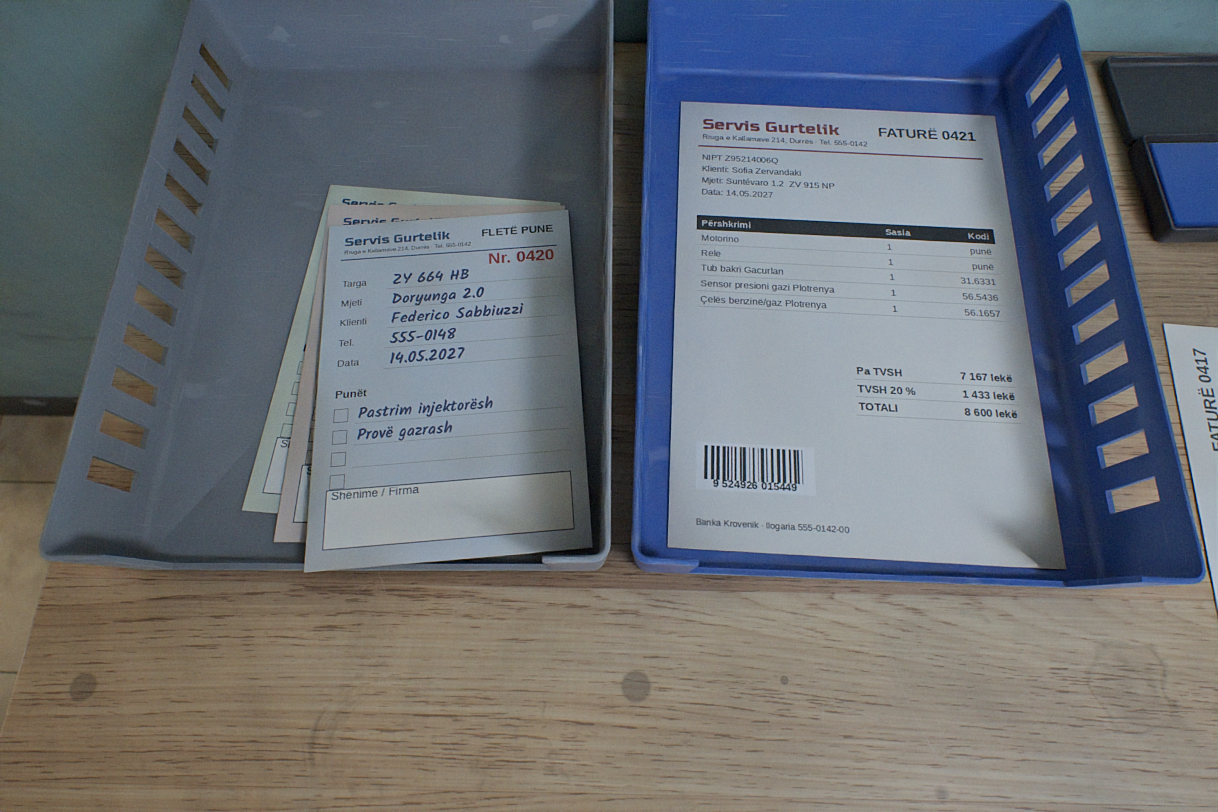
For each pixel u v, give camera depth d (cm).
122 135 59.8
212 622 36.0
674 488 38.0
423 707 34.7
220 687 35.0
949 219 43.8
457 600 36.4
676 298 41.9
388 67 47.6
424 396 39.0
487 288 41.5
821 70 47.3
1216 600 36.5
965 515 37.5
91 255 78.4
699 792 33.5
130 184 66.2
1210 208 43.1
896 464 38.5
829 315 41.5
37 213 70.9
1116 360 41.2
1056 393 40.0
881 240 43.3
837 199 44.3
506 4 43.3
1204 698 35.0
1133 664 35.5
